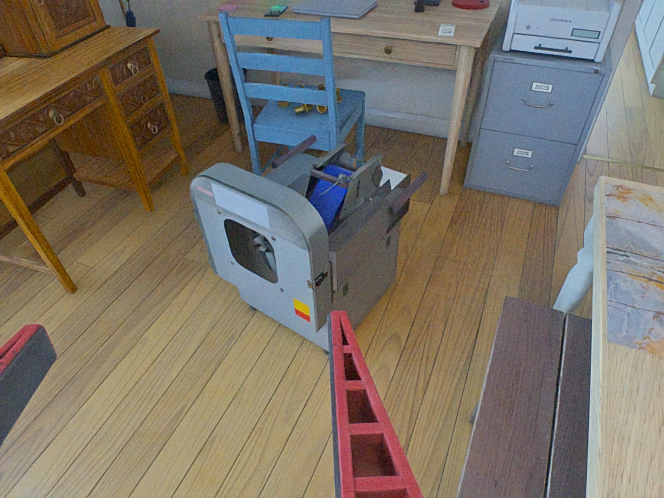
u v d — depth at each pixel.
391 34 1.765
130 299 1.799
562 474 0.825
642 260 0.789
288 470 1.290
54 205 2.297
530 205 2.120
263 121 1.895
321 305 1.277
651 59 2.983
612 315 0.705
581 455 0.848
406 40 1.793
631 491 0.518
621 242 0.825
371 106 2.685
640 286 0.746
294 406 1.435
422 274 1.828
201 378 1.523
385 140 2.613
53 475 1.301
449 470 1.268
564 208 2.094
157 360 1.583
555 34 1.682
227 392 1.481
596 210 0.930
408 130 2.672
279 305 1.366
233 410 1.433
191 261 1.944
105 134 1.952
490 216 2.074
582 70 1.688
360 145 2.224
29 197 2.362
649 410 0.590
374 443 0.084
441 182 2.162
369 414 0.091
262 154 2.560
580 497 0.794
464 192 2.216
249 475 1.284
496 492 0.809
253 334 1.648
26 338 0.111
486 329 1.617
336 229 1.232
